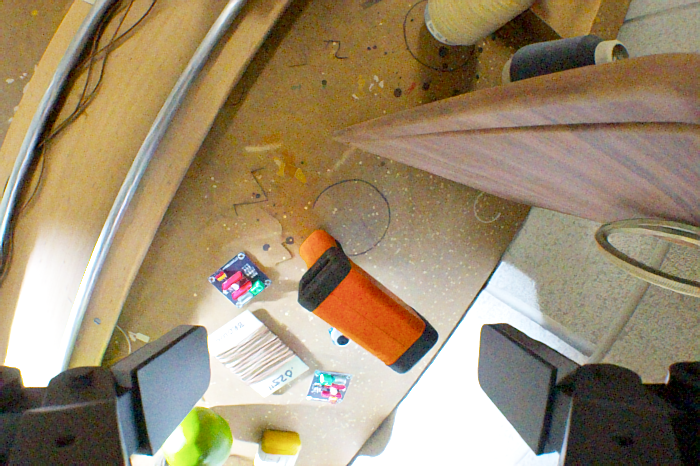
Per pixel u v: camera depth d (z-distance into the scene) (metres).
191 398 0.082
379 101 0.286
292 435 0.347
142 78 0.222
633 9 0.316
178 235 0.278
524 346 0.072
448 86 0.295
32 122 0.199
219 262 0.291
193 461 0.256
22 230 0.226
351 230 0.310
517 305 0.316
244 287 0.295
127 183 0.228
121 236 0.247
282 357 0.321
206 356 0.095
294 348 0.329
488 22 0.223
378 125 0.156
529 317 0.294
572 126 0.067
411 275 0.336
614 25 0.317
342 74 0.274
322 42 0.263
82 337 0.258
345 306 0.176
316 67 0.268
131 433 0.056
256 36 0.232
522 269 0.328
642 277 0.111
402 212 0.317
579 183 0.120
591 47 0.209
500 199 0.337
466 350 0.340
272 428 0.349
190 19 0.218
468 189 0.326
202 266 0.289
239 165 0.275
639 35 0.297
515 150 0.107
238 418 0.337
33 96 0.204
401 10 0.269
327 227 0.305
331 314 0.176
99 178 0.232
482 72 0.299
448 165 0.212
